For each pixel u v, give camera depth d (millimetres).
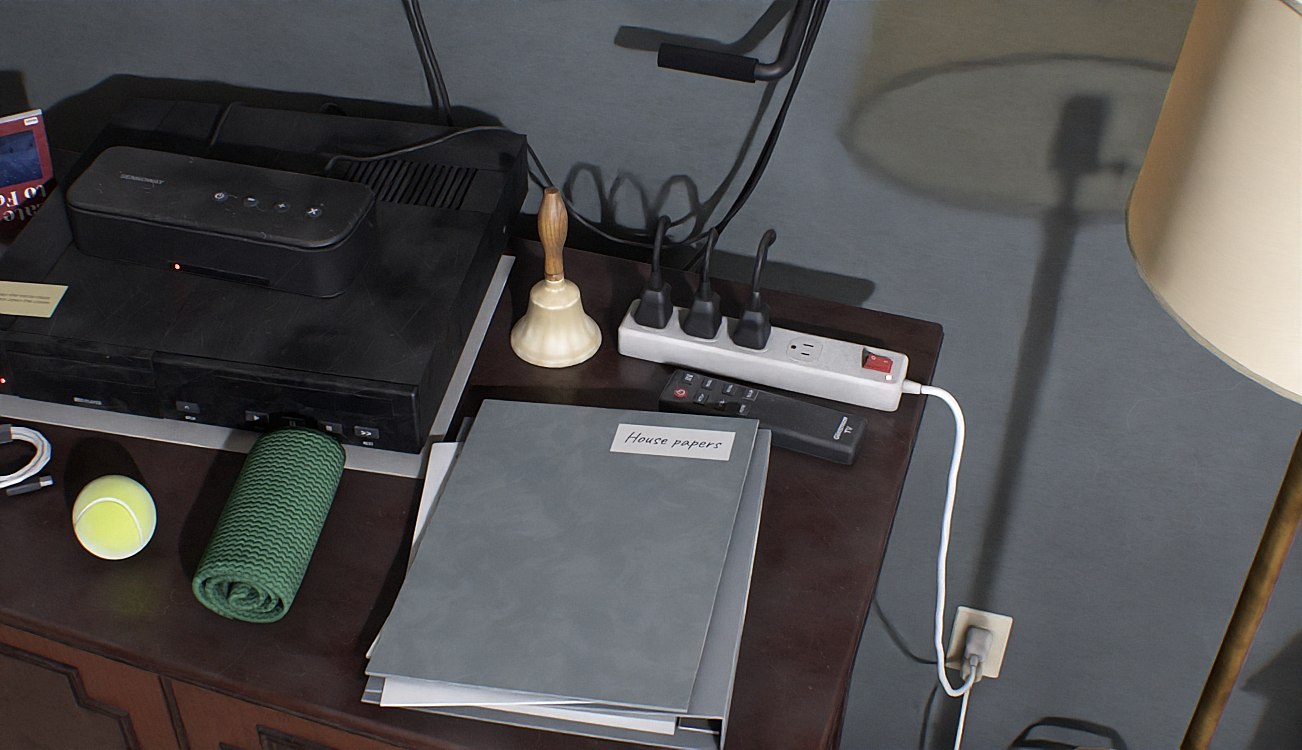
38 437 1352
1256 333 918
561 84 1709
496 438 1346
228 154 1576
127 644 1196
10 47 1904
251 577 1177
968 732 2137
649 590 1198
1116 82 1518
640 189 1762
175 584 1246
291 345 1352
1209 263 935
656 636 1162
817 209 1710
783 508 1330
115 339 1352
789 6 1576
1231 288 924
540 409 1371
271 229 1372
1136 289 1650
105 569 1255
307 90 1812
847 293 1764
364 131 1612
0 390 1390
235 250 1384
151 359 1336
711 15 1607
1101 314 1682
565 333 1456
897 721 2165
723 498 1268
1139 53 1493
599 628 1173
